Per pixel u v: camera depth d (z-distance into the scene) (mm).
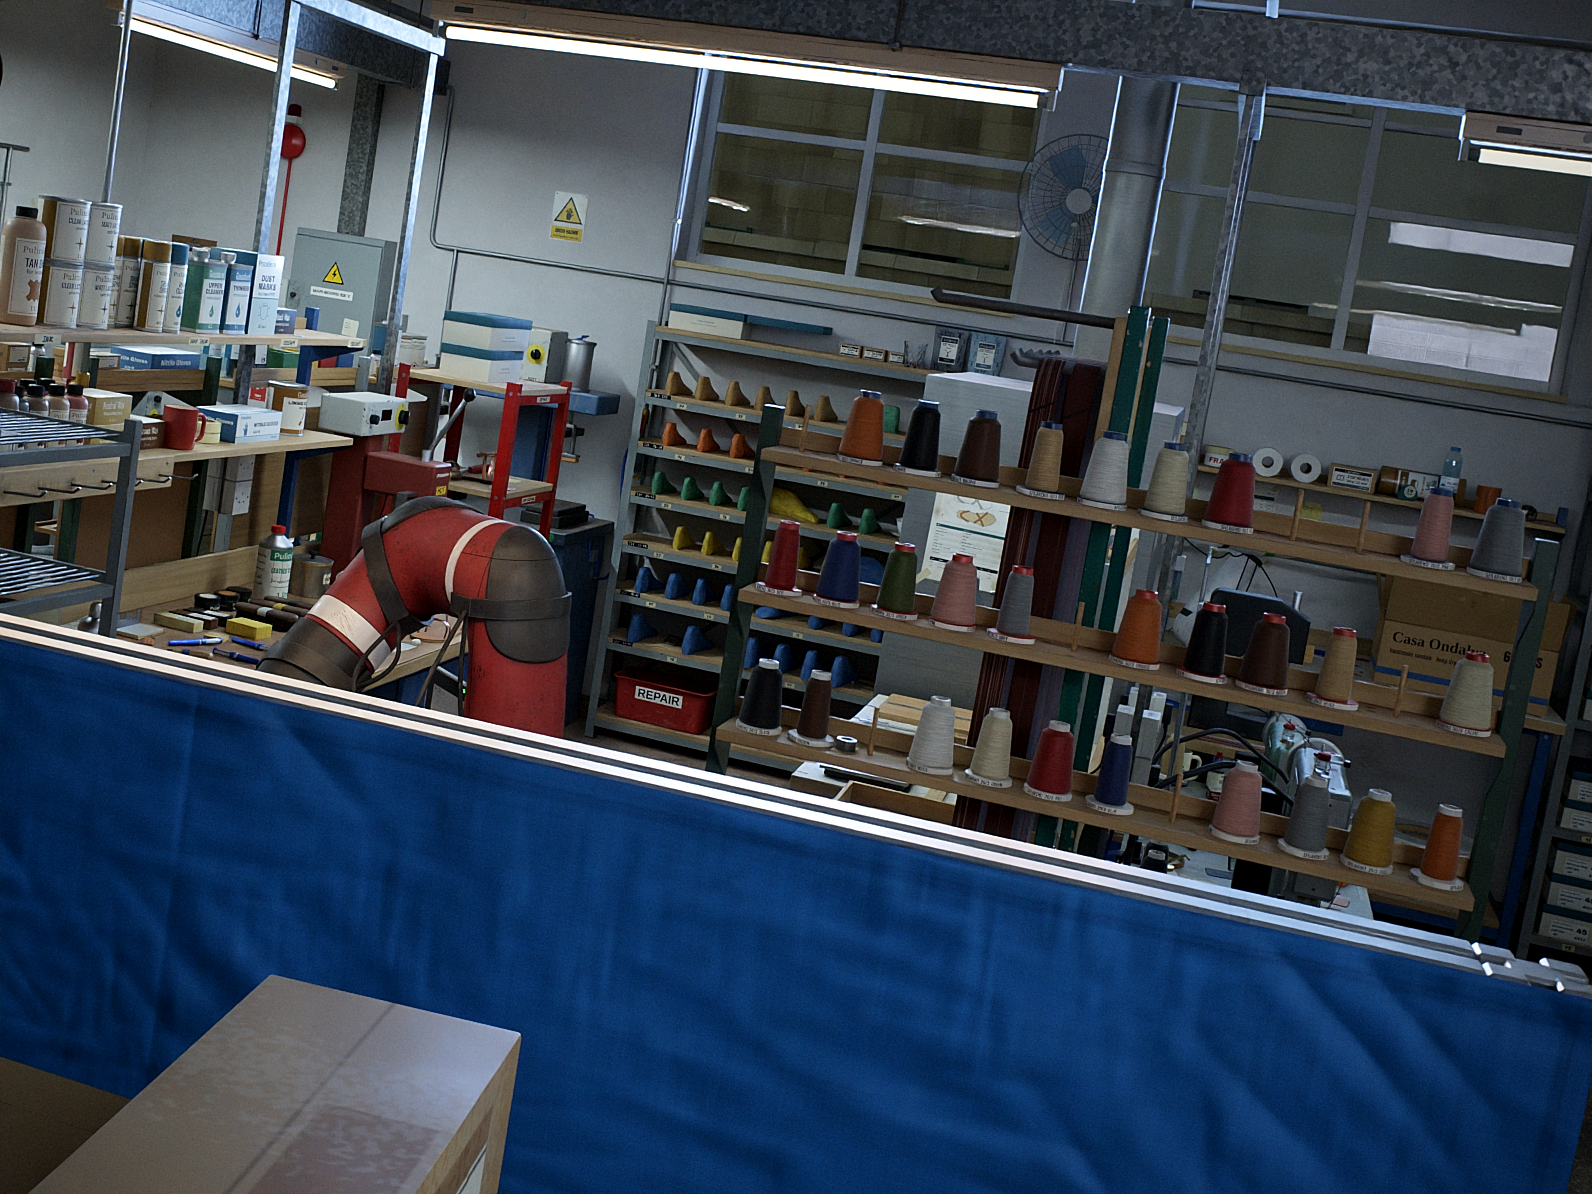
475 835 807
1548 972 716
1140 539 4937
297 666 1855
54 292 4019
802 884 769
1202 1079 727
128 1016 857
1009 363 7571
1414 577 2682
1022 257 7705
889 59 4462
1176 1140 731
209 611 4746
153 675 855
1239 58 4181
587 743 7808
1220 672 2812
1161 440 4908
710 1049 784
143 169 8800
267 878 835
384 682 4542
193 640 4467
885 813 801
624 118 8039
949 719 2943
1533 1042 695
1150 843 3793
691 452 7708
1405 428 7106
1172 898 740
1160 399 7390
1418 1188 709
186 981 847
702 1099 786
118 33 8431
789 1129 776
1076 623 2888
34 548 5476
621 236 8069
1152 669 2834
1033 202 7510
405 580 1887
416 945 820
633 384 8084
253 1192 364
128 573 4698
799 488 7873
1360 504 7171
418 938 819
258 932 838
